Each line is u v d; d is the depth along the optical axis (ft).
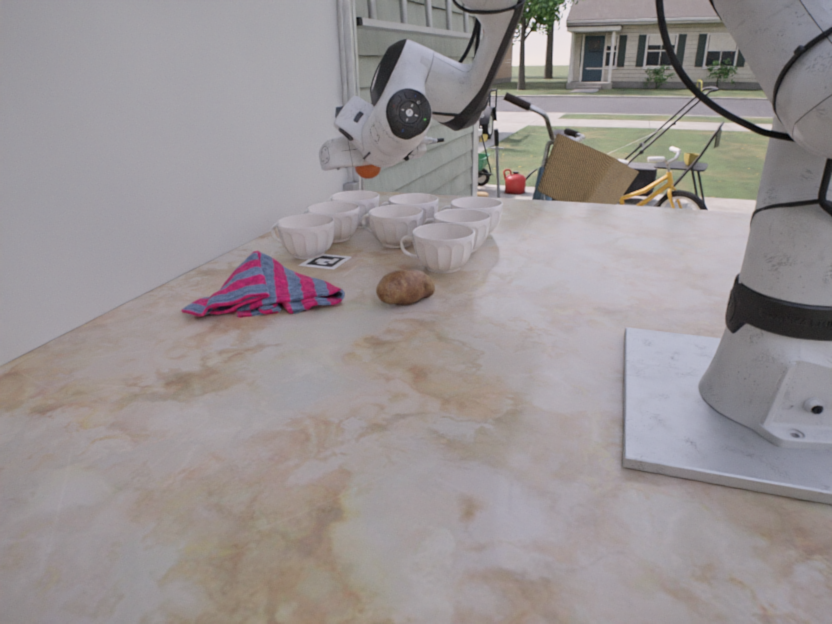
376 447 1.947
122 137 3.038
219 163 3.834
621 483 1.748
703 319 2.827
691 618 1.310
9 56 2.396
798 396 1.810
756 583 1.391
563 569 1.456
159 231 3.387
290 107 4.578
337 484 1.778
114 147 2.996
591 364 2.438
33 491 1.765
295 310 2.990
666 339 2.530
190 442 1.993
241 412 2.161
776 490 1.664
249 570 1.476
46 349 2.688
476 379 2.348
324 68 5.018
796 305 1.734
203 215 3.746
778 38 1.477
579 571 1.448
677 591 1.381
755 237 1.819
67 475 1.836
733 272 3.436
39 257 2.662
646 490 1.716
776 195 1.769
